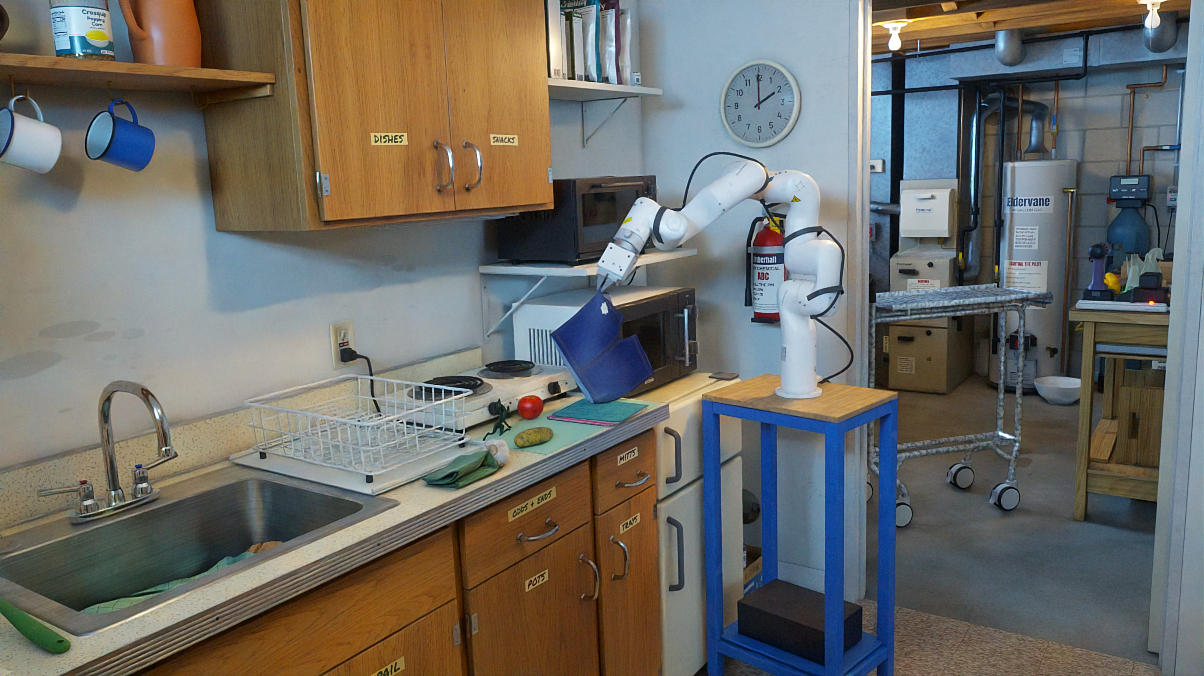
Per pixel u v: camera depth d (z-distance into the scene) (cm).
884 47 585.3
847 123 291.4
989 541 364.7
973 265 587.1
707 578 267.4
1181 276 258.4
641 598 233.9
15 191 164.5
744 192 237.0
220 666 135.1
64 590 158.6
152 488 175.7
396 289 240.7
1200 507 254.1
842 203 296.5
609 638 222.6
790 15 296.1
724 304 326.3
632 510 227.5
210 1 185.1
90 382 177.5
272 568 142.5
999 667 274.6
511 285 278.9
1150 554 347.3
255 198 187.4
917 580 333.4
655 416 228.1
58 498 171.8
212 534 181.2
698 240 328.0
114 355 180.9
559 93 270.7
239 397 204.4
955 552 355.8
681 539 248.8
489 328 270.9
